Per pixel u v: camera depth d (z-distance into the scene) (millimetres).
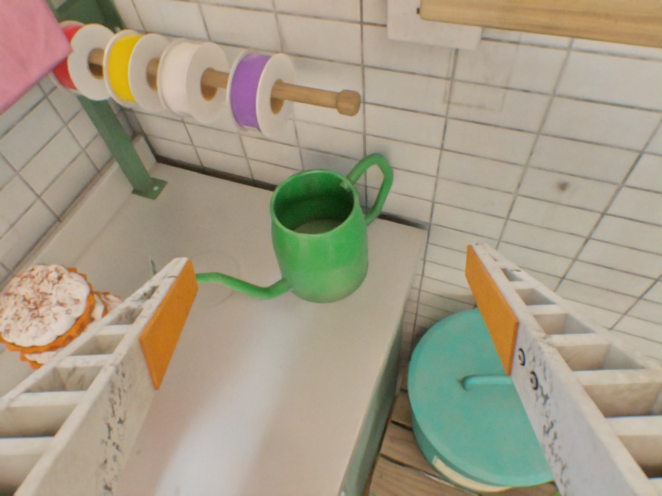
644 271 608
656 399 80
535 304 108
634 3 188
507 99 489
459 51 468
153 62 501
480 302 122
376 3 462
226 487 508
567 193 556
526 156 537
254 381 574
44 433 87
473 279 128
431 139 571
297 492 499
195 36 585
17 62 419
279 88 456
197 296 652
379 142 608
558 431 82
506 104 494
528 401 95
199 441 539
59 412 85
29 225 664
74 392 86
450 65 484
